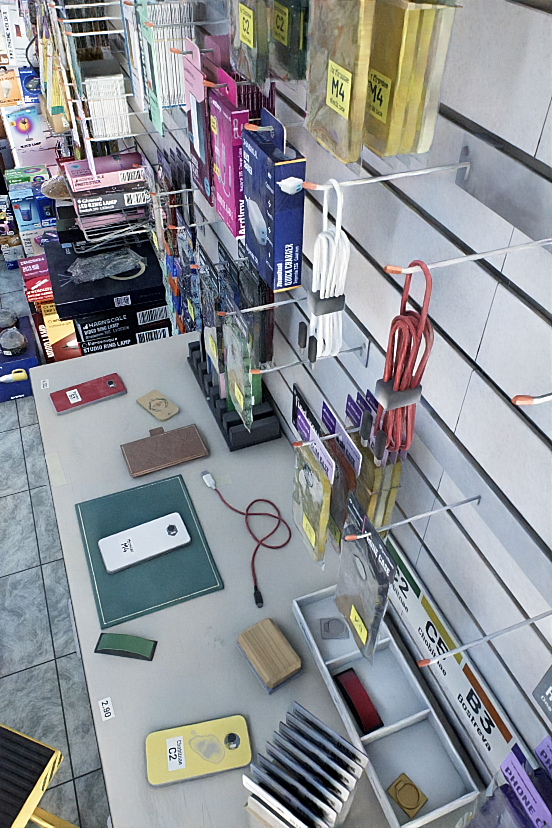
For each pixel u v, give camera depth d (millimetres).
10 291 3198
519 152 514
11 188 3100
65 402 1339
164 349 1484
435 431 721
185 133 1437
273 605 1013
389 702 900
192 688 918
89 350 2097
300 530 860
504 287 555
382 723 877
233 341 953
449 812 807
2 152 3968
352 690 897
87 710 1729
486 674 760
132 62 1137
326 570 1060
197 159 887
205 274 1034
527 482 592
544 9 447
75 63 1423
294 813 666
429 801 811
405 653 957
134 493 1171
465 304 612
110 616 994
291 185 603
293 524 1127
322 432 1068
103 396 1353
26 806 1009
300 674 933
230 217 779
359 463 700
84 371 1426
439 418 723
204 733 866
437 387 699
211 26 1097
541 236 493
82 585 1038
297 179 601
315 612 999
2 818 995
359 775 686
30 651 1848
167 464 1211
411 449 795
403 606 929
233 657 952
